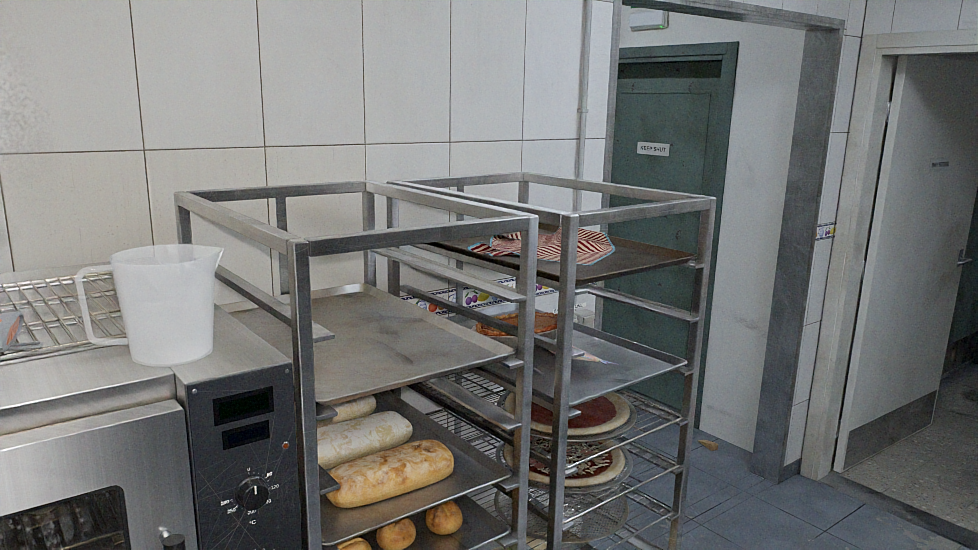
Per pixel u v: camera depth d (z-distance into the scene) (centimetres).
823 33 304.1
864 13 308.3
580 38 212.5
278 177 165.4
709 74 386.4
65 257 142.2
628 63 422.8
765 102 351.1
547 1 202.1
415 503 129.1
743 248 372.2
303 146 167.6
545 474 161.8
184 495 86.8
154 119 146.8
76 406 81.2
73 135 138.6
